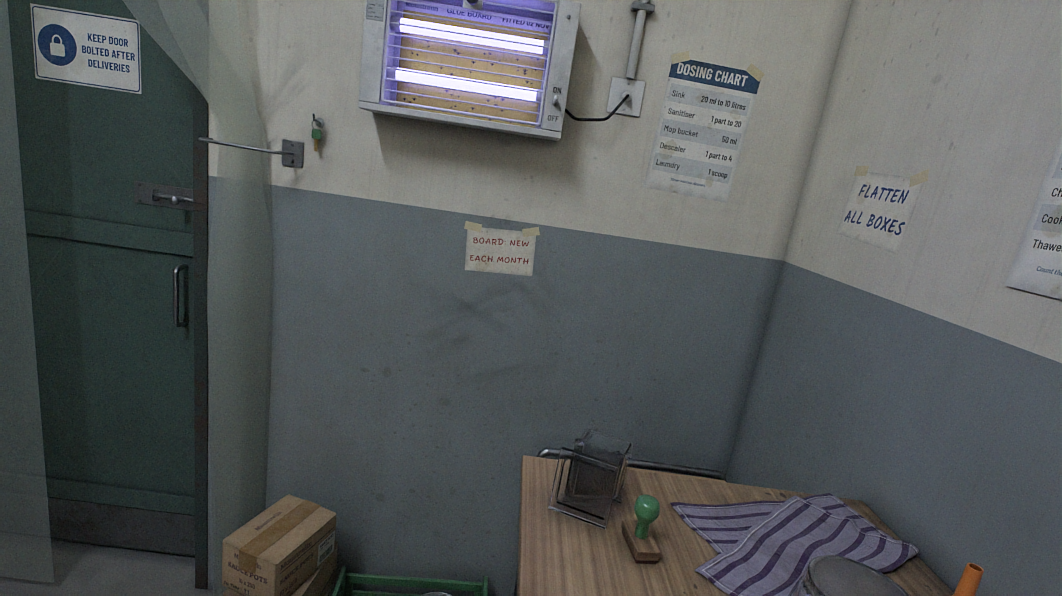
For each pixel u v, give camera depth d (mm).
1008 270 720
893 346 912
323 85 1237
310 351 1395
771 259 1333
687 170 1279
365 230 1318
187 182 1391
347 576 1476
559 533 725
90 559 1616
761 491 908
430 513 1511
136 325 1486
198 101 1242
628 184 1289
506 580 1565
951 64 873
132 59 1319
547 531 726
